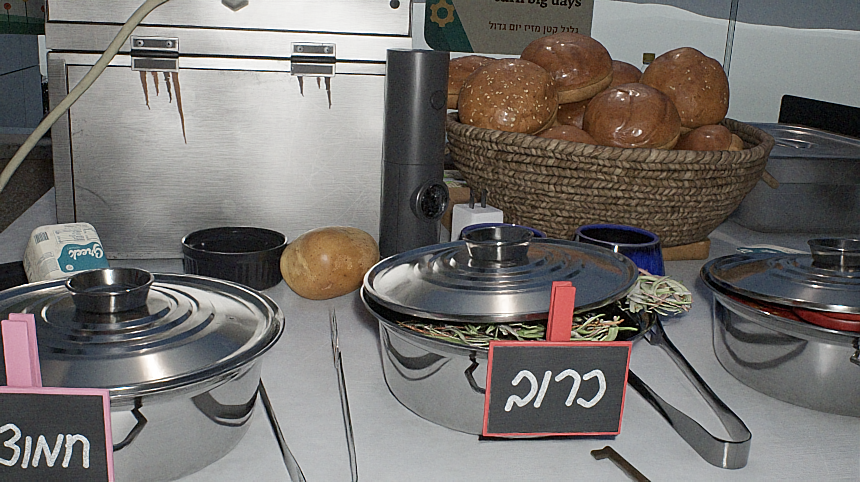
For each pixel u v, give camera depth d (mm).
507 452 470
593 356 420
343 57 754
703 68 922
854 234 1031
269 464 445
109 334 414
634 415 522
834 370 515
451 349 455
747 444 461
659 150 741
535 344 415
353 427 489
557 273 501
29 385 340
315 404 515
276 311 486
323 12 741
